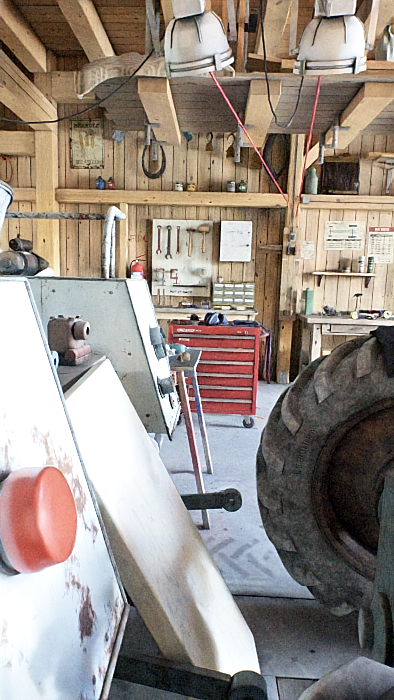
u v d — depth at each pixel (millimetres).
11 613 487
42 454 649
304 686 1419
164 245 5545
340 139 3930
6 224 5625
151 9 1803
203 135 5372
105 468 958
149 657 924
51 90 5182
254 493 2698
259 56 3053
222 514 2444
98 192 5389
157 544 1053
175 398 2062
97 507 792
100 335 1623
